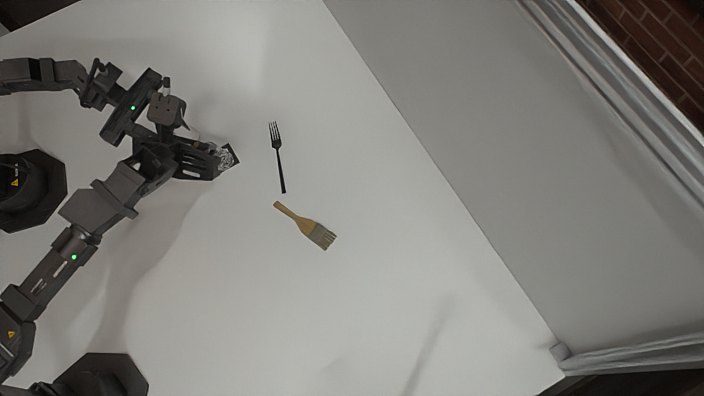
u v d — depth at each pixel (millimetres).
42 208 1233
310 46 1350
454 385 1034
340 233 1164
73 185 1259
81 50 1401
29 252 1206
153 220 1210
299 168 1229
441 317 1082
